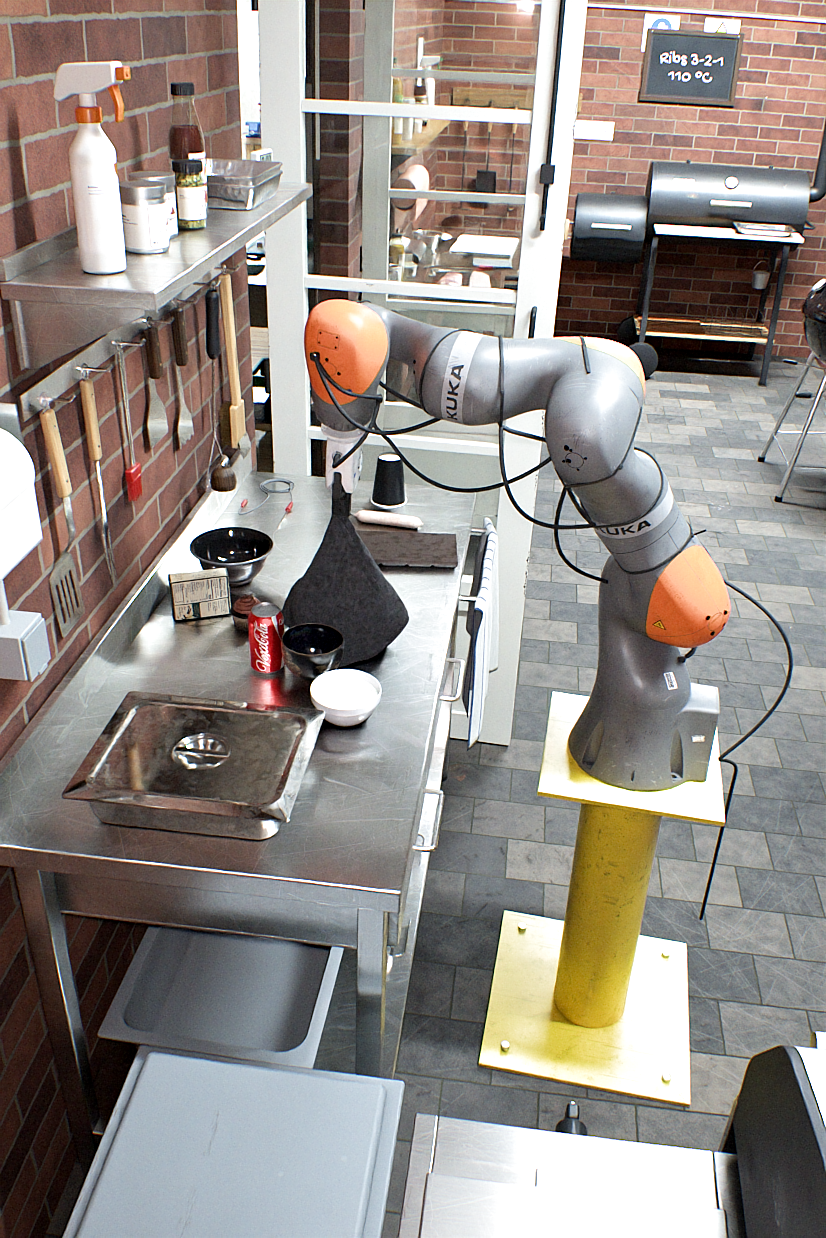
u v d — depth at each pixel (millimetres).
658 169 6002
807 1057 937
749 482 5053
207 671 1873
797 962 2502
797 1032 2328
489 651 2553
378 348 1599
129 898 1595
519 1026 2303
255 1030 2047
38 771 1604
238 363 2605
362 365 1591
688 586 1701
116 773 1522
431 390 1557
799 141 6290
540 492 4874
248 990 2128
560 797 1902
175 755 1567
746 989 2428
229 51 2301
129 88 1786
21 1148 1750
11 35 1375
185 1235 1309
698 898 2671
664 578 1693
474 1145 1094
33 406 1544
